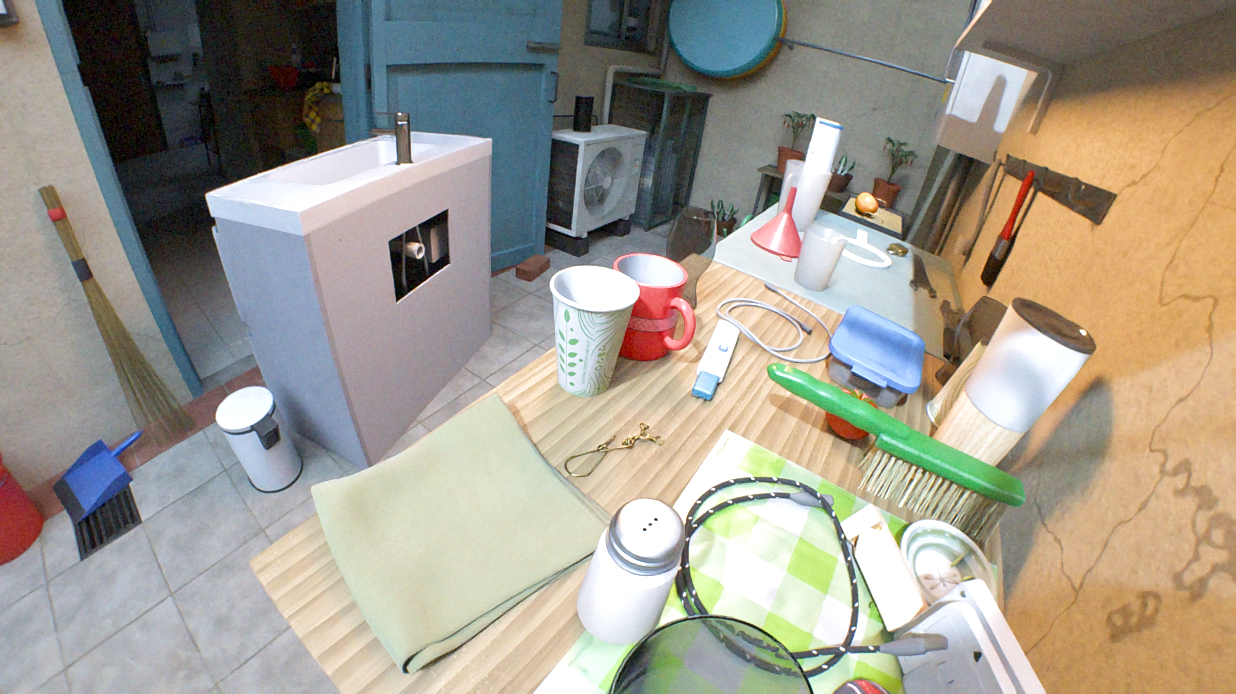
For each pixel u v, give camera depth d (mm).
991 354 346
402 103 1546
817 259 842
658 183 2873
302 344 1021
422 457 351
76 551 821
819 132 956
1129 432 234
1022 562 299
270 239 855
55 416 940
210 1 2200
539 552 303
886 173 2495
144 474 1065
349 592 261
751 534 337
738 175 3107
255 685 723
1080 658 189
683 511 351
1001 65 794
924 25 1951
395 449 1341
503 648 250
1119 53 374
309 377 1093
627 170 2611
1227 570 128
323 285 911
